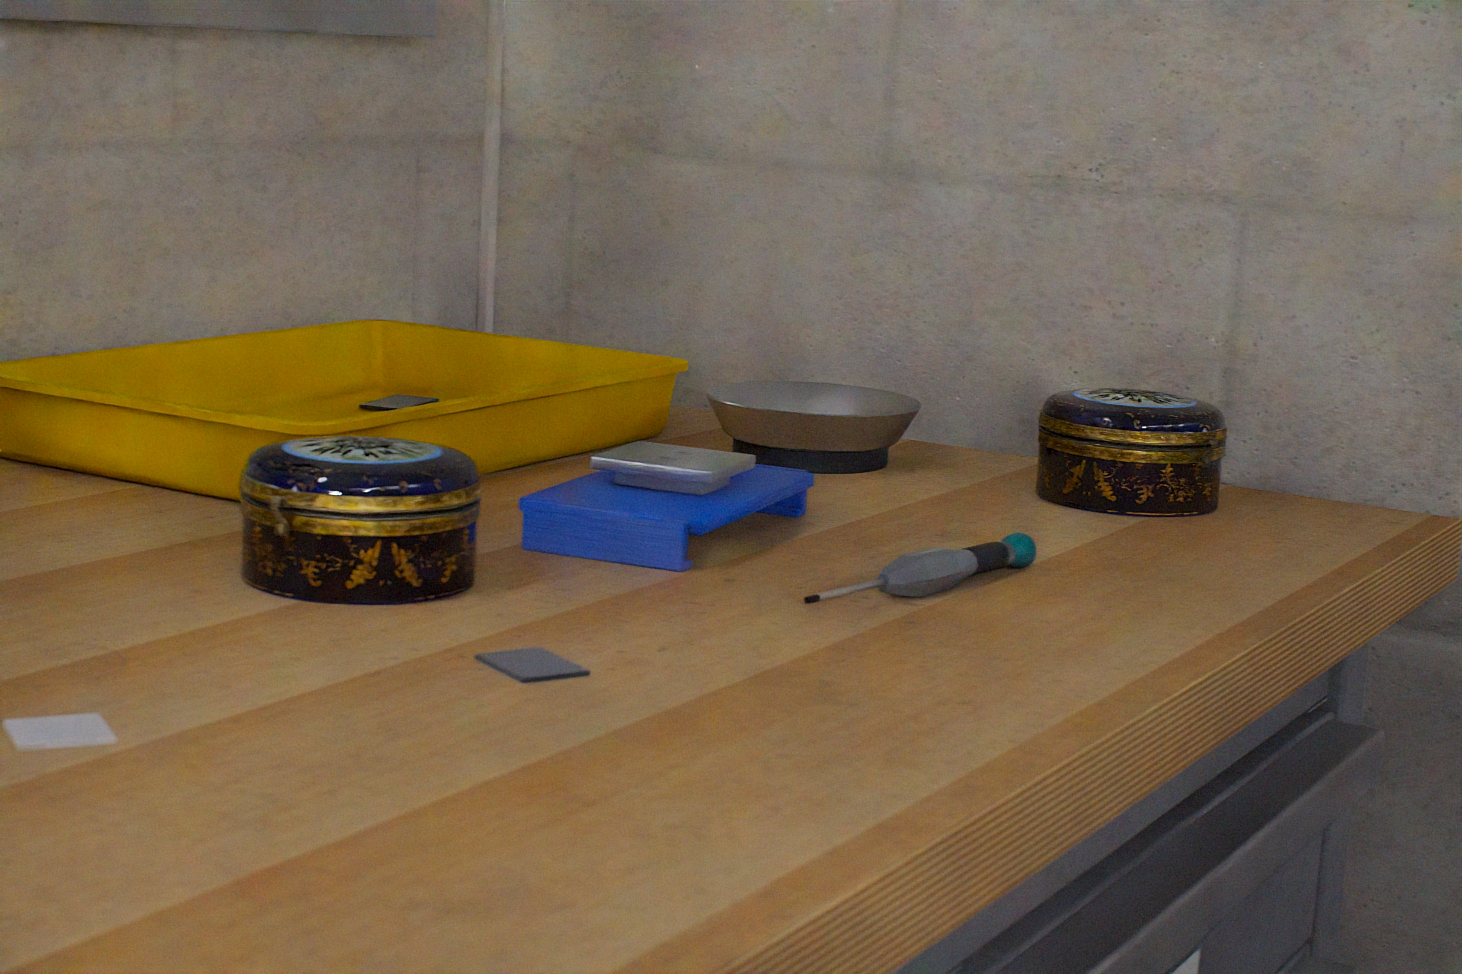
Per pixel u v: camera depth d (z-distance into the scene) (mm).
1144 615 913
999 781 695
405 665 783
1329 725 1099
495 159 1443
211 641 799
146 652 781
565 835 628
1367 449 1210
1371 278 1197
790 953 572
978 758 717
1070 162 1266
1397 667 1217
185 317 1236
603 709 746
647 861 612
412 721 721
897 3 1307
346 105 1324
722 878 603
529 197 1437
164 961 531
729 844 628
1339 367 1211
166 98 1202
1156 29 1234
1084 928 826
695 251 1386
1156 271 1252
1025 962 792
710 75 1366
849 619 880
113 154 1179
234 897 571
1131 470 1102
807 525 1045
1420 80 1172
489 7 1425
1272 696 903
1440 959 1226
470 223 1440
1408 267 1187
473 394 1307
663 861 613
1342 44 1188
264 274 1284
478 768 680
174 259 1223
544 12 1415
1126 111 1248
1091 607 921
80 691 733
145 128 1192
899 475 1178
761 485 1022
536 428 1137
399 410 1038
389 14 1317
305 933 551
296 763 675
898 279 1325
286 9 1243
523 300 1449
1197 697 822
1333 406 1215
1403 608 1067
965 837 657
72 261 1162
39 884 572
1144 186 1250
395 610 855
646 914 575
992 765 711
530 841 622
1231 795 985
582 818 642
